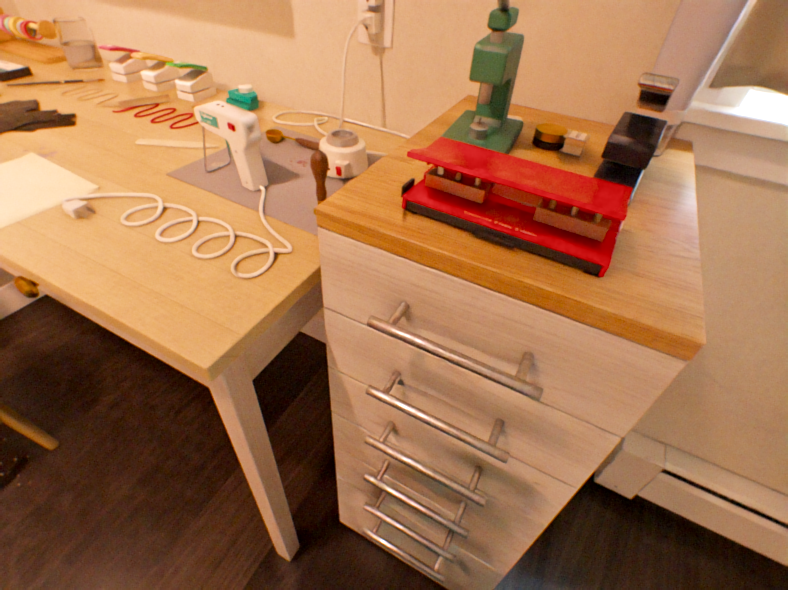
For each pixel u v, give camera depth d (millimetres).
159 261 483
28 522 938
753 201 604
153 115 811
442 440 539
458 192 391
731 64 466
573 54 605
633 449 926
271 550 922
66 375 1230
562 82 632
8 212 535
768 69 483
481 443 430
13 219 526
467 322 394
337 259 430
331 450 1101
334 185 636
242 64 897
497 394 433
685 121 556
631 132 429
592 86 617
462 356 367
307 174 658
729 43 512
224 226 540
